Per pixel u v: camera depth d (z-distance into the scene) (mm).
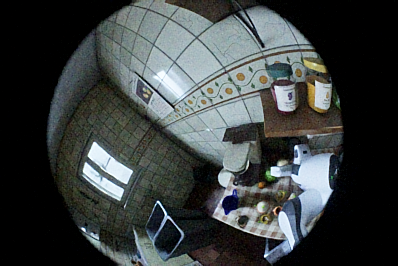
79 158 343
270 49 81
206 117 505
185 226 441
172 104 541
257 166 427
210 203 1128
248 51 130
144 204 865
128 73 386
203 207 1112
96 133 592
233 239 469
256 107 286
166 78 360
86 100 411
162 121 857
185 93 412
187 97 430
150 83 429
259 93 230
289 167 159
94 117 558
